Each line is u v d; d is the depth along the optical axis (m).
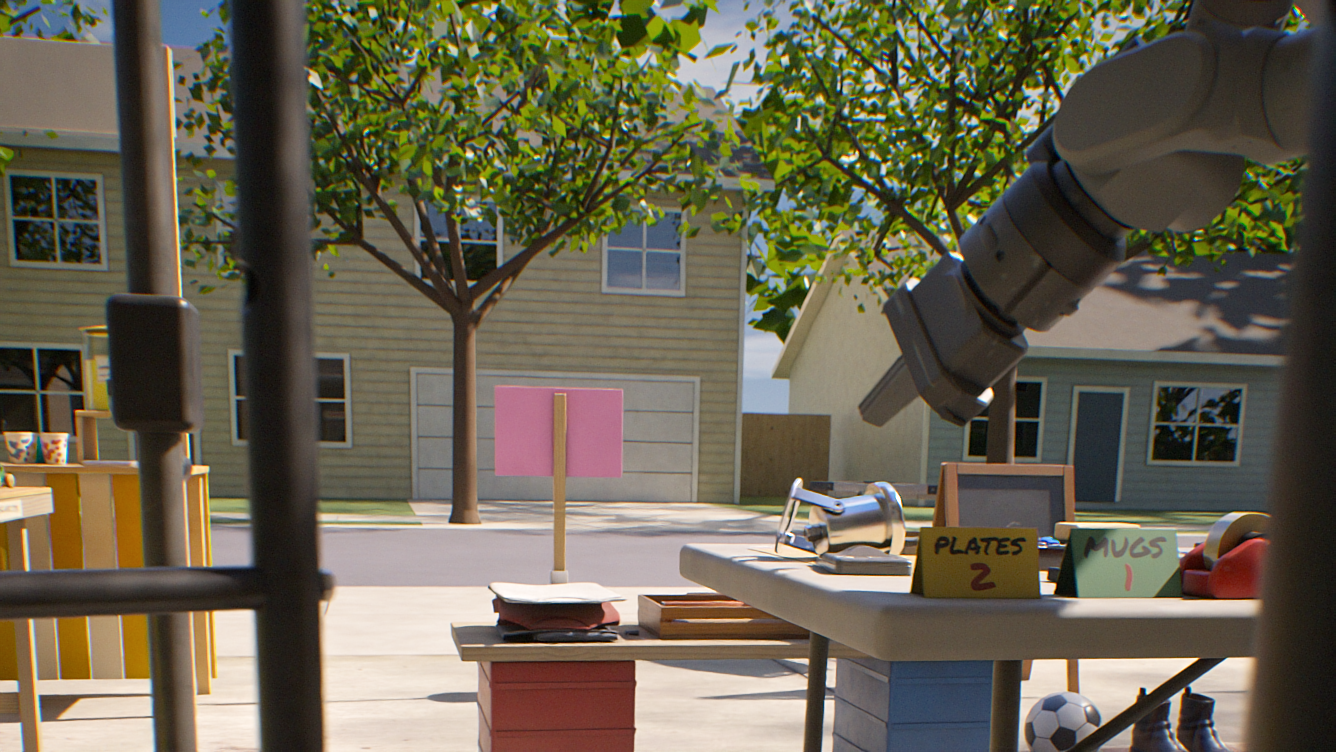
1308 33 0.777
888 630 1.081
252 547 0.584
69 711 4.520
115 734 4.177
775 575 1.371
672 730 4.418
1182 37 0.807
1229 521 1.192
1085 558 1.170
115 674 4.843
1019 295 0.920
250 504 0.581
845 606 1.156
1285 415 0.191
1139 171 0.862
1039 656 1.114
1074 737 3.837
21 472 4.651
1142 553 1.184
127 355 1.242
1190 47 0.802
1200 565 1.218
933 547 1.149
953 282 0.965
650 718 4.611
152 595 0.559
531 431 4.835
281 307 0.560
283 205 0.553
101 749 3.969
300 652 0.590
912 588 1.178
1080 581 1.166
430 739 4.202
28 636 3.380
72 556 4.736
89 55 4.048
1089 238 0.893
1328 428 0.184
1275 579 0.194
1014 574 1.155
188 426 1.268
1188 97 0.798
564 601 3.142
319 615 0.596
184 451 4.290
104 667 4.831
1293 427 0.189
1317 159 0.183
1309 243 0.185
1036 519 5.165
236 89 0.546
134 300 1.235
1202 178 0.881
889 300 1.012
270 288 0.558
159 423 1.260
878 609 1.088
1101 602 1.135
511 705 3.145
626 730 3.208
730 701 4.963
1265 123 0.795
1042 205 0.892
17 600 0.532
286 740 0.596
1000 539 1.158
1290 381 0.190
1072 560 1.187
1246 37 0.796
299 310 0.565
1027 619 1.102
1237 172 0.894
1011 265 0.914
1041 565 1.449
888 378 1.020
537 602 3.120
